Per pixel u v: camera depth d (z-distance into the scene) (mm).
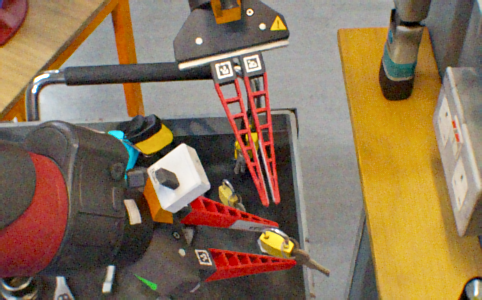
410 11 907
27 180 546
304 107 2352
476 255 906
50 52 1368
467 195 799
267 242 800
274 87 2393
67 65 2434
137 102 1713
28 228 547
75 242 579
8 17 1387
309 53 2468
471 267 897
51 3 1433
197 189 621
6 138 1237
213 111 2341
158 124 1148
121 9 1503
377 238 917
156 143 1168
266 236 797
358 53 1071
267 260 764
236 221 768
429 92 1035
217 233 1161
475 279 729
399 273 893
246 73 810
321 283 2042
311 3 2586
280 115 1235
